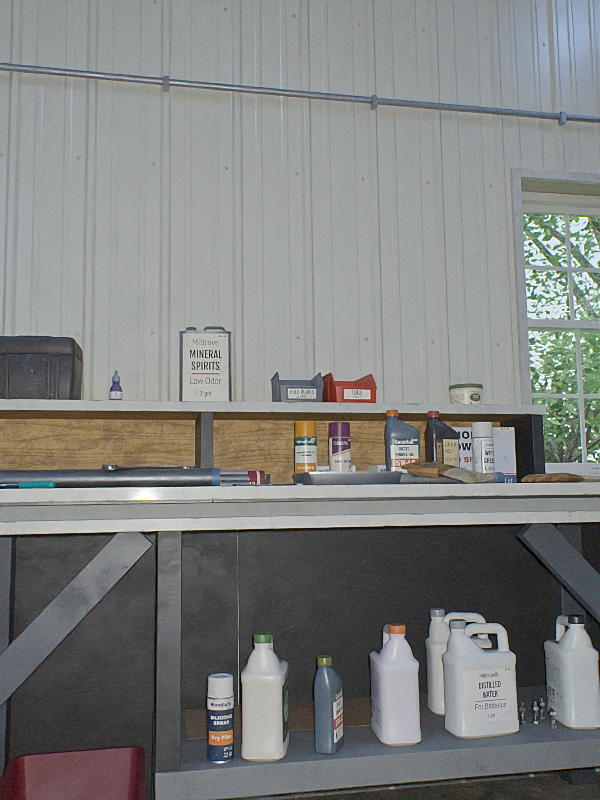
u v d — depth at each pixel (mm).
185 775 1884
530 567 2849
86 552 2554
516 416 2717
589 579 2183
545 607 2841
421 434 2829
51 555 2532
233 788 1902
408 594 2747
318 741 1997
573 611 2761
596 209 3295
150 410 2384
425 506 2045
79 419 2601
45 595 2513
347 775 1959
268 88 2868
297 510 1977
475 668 2132
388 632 2122
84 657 2514
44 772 2385
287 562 2678
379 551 2746
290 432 2735
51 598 2516
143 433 2636
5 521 1841
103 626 2536
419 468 2220
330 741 1989
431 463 2307
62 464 2573
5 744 2358
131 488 1887
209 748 1954
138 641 2552
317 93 2903
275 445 2719
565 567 2174
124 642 2543
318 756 1980
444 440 2447
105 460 2601
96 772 2413
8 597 2405
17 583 2501
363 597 2715
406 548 2766
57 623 1898
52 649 1888
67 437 2586
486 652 2171
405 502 2036
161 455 2639
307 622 2666
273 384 2670
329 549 2712
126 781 2424
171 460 2643
